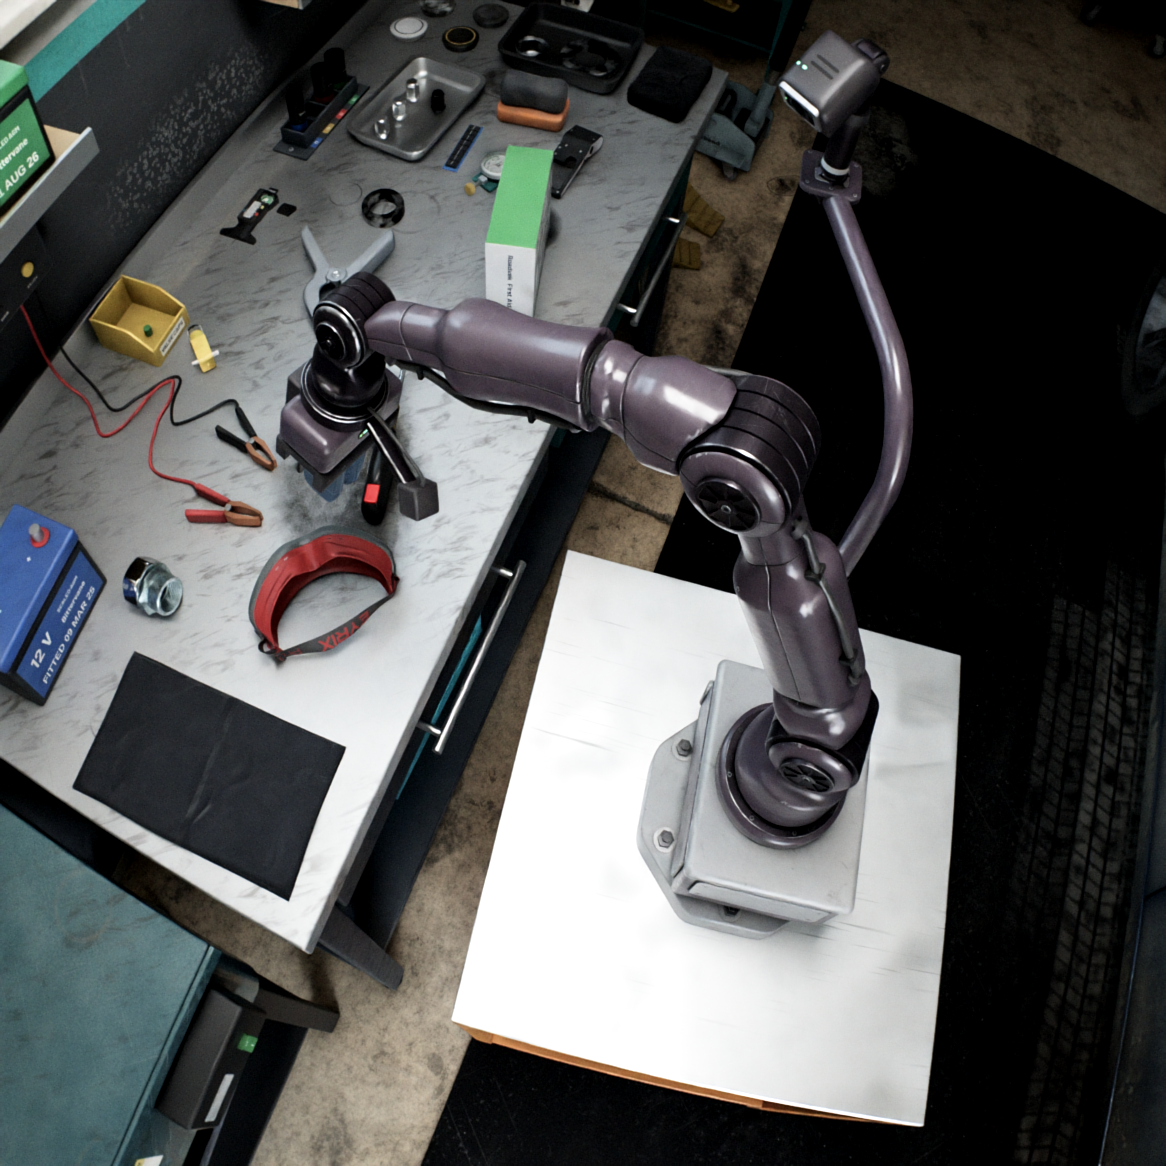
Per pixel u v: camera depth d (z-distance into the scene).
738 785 0.828
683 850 0.863
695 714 1.078
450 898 1.664
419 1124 1.482
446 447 1.040
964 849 1.774
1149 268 2.645
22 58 0.783
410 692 0.911
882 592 2.020
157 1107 0.755
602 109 1.337
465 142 1.271
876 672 1.120
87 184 0.962
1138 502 2.209
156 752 0.855
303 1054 1.514
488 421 1.060
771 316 2.355
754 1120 1.524
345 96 1.286
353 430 0.676
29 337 0.964
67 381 1.042
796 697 0.659
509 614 1.707
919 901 0.998
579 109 1.332
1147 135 3.027
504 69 1.367
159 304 1.082
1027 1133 1.526
